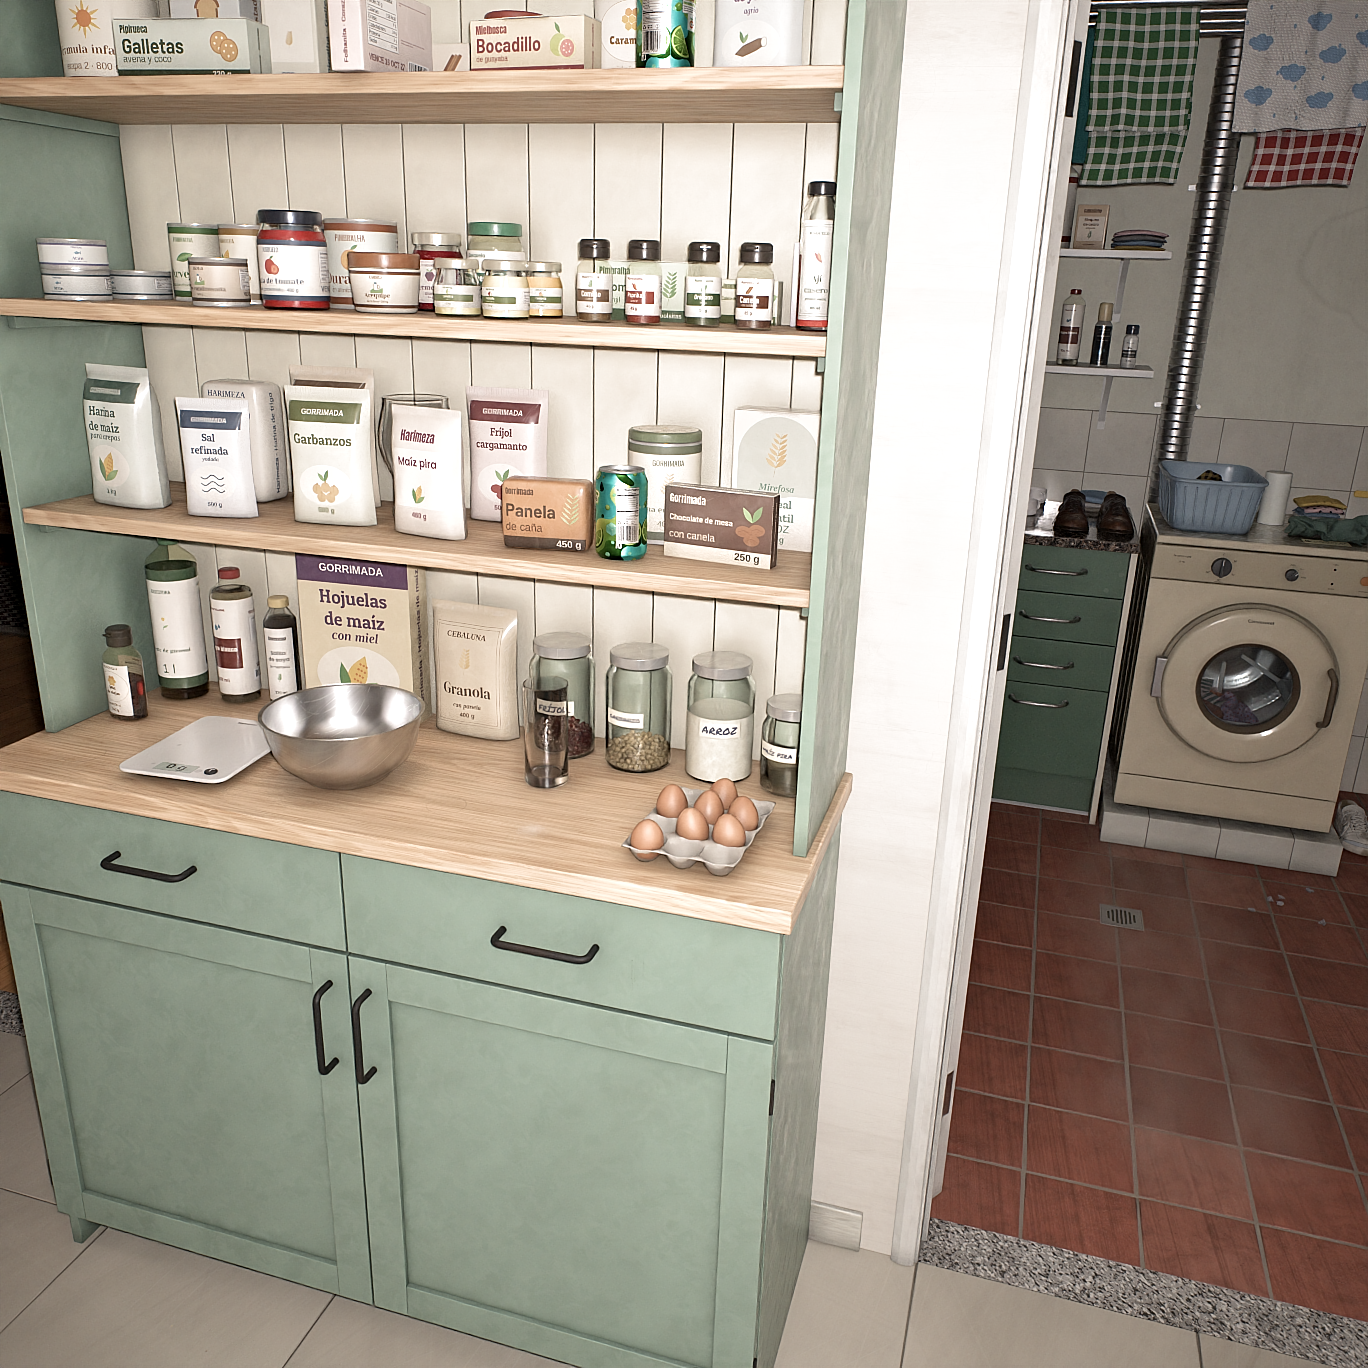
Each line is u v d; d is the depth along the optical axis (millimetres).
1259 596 3269
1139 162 2648
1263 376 3690
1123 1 2453
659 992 1466
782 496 1576
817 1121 1993
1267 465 3764
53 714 1800
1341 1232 2119
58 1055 1840
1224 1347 1878
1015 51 1425
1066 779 3742
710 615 1741
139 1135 1851
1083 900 3235
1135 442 3857
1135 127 2604
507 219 1647
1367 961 2984
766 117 1456
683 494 1505
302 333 1794
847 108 1215
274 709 1682
